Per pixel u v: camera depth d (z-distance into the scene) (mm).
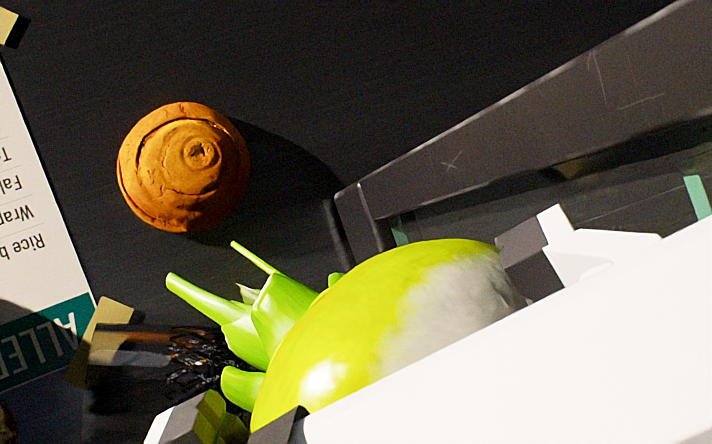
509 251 150
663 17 144
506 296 162
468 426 96
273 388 164
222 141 421
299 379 158
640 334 92
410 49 465
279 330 197
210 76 439
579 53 489
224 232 434
